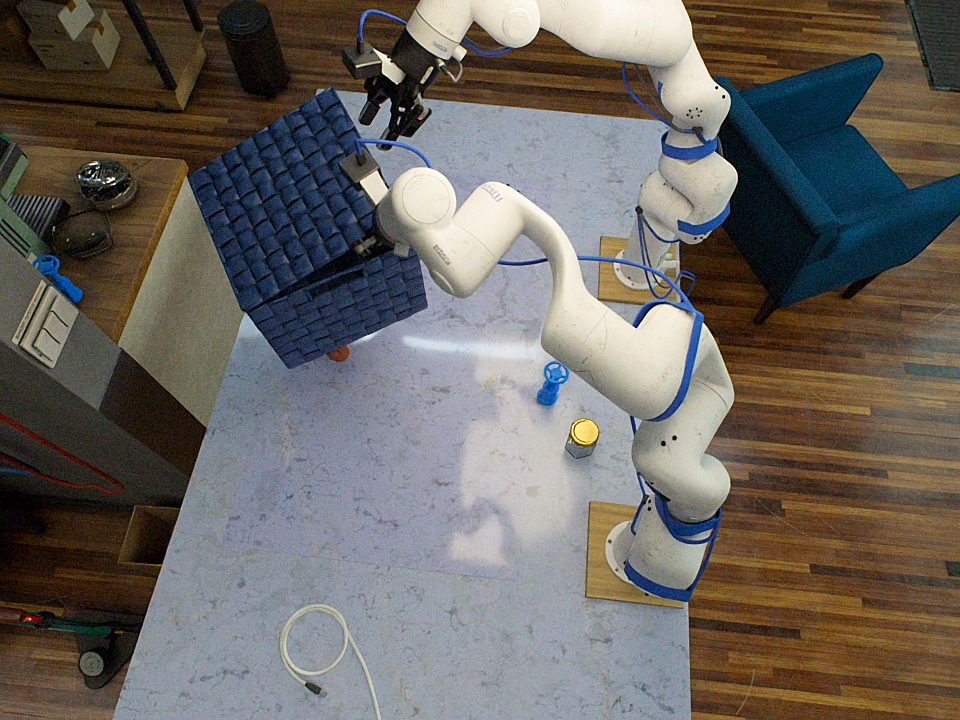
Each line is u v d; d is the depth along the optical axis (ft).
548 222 2.405
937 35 10.962
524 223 2.468
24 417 4.522
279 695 3.889
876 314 8.487
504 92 10.207
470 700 3.894
